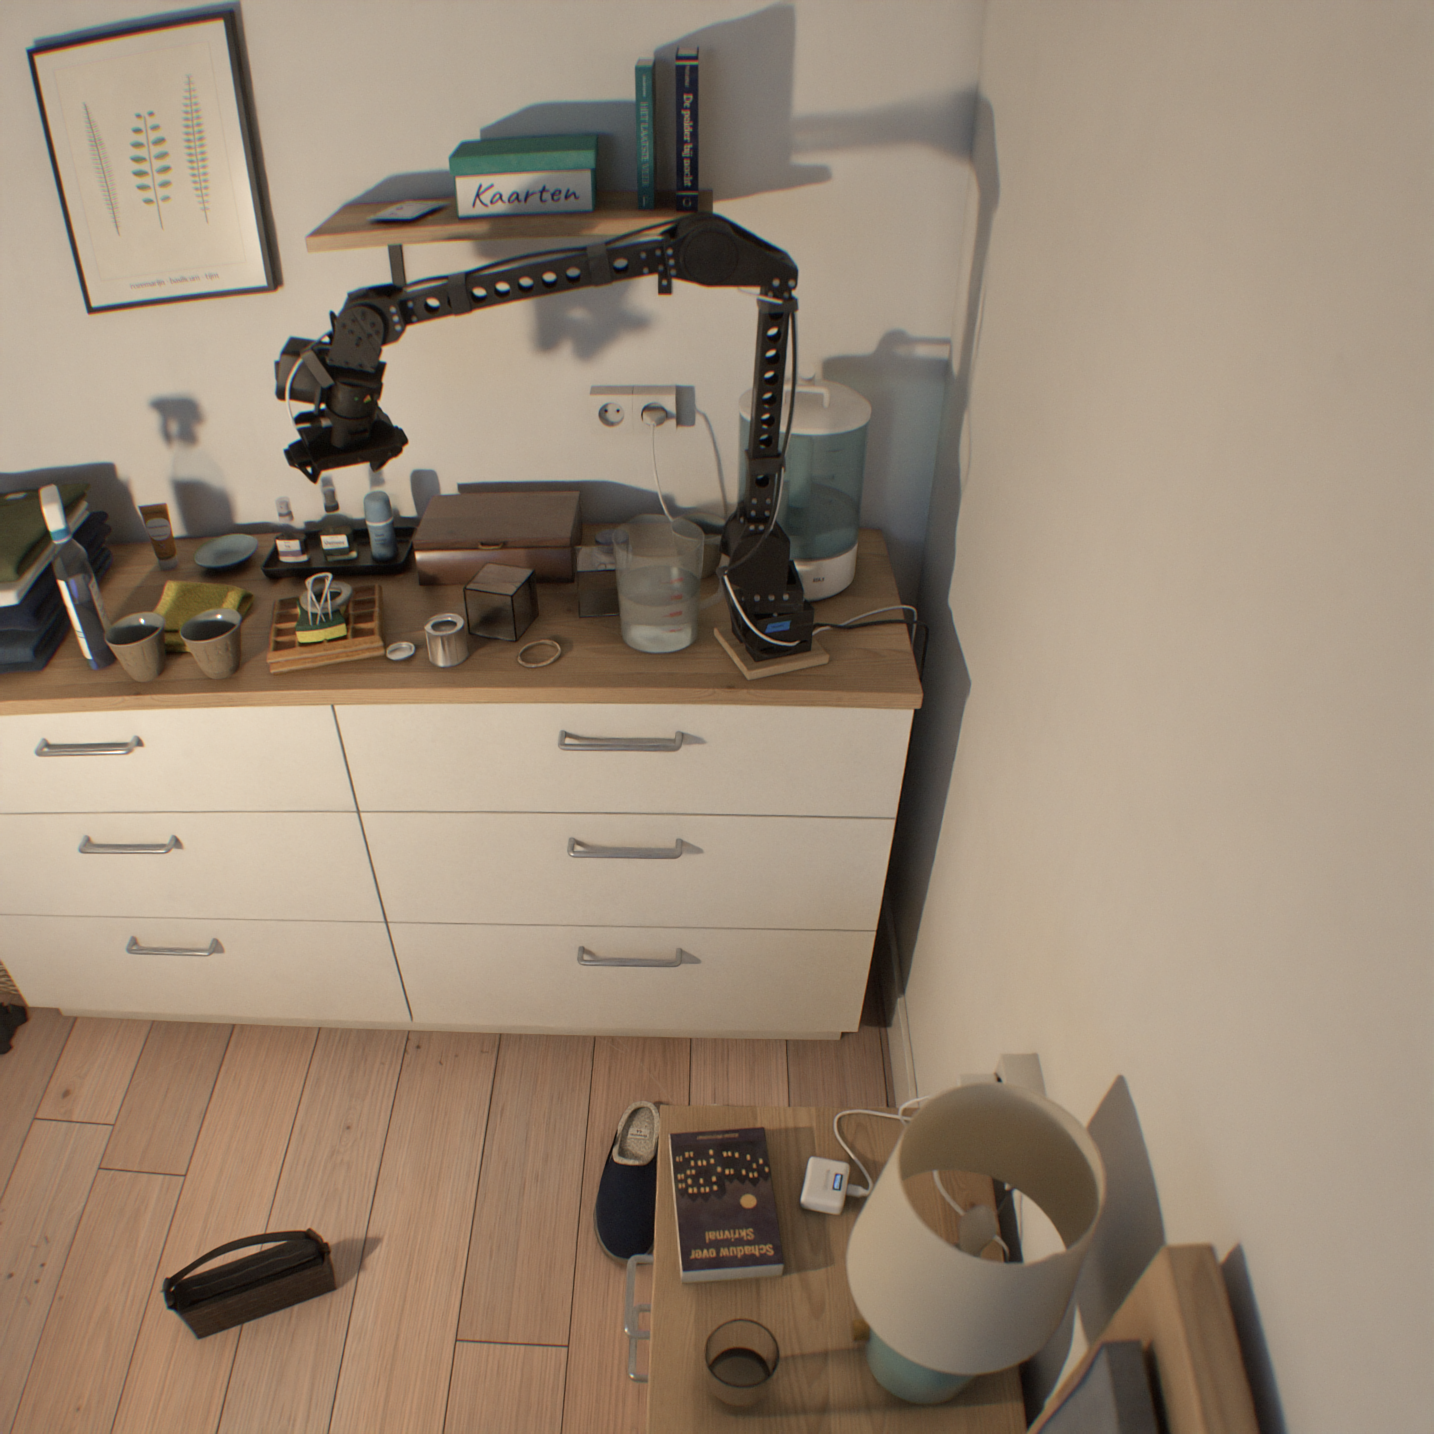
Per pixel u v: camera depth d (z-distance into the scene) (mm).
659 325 1619
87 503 1841
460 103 1381
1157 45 756
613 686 1517
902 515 1832
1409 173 470
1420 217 468
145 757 1628
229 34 1276
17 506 1656
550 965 1928
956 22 1271
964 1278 846
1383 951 559
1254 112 623
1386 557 544
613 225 1338
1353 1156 579
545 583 1709
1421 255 474
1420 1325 497
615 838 1716
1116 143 875
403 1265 1820
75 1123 2008
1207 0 656
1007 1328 882
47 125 1348
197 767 1640
